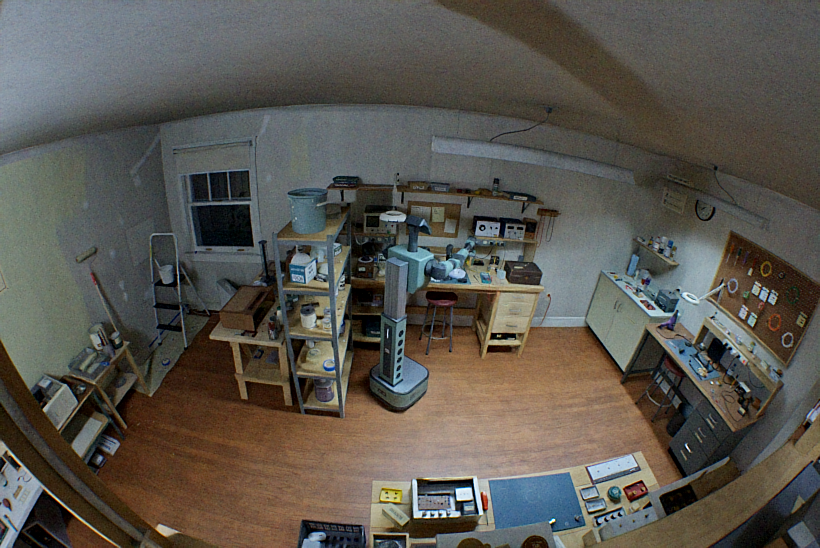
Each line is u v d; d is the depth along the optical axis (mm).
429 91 1549
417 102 2335
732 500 409
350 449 2278
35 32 141
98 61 360
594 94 834
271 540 1511
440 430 2498
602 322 3491
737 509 379
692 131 832
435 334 3726
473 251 2735
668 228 2886
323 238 1857
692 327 2460
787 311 1279
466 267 3263
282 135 2898
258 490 1835
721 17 146
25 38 136
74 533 973
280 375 2547
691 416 1824
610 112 1099
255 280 3017
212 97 1395
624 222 3301
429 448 2329
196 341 3228
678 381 2556
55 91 403
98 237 2087
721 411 1502
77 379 1716
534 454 2243
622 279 3354
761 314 1574
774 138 392
